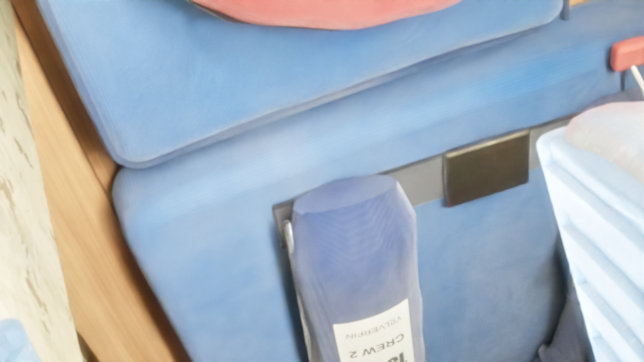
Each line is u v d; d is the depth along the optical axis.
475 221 0.796
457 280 0.844
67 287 0.742
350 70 0.627
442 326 0.885
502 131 0.731
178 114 0.590
